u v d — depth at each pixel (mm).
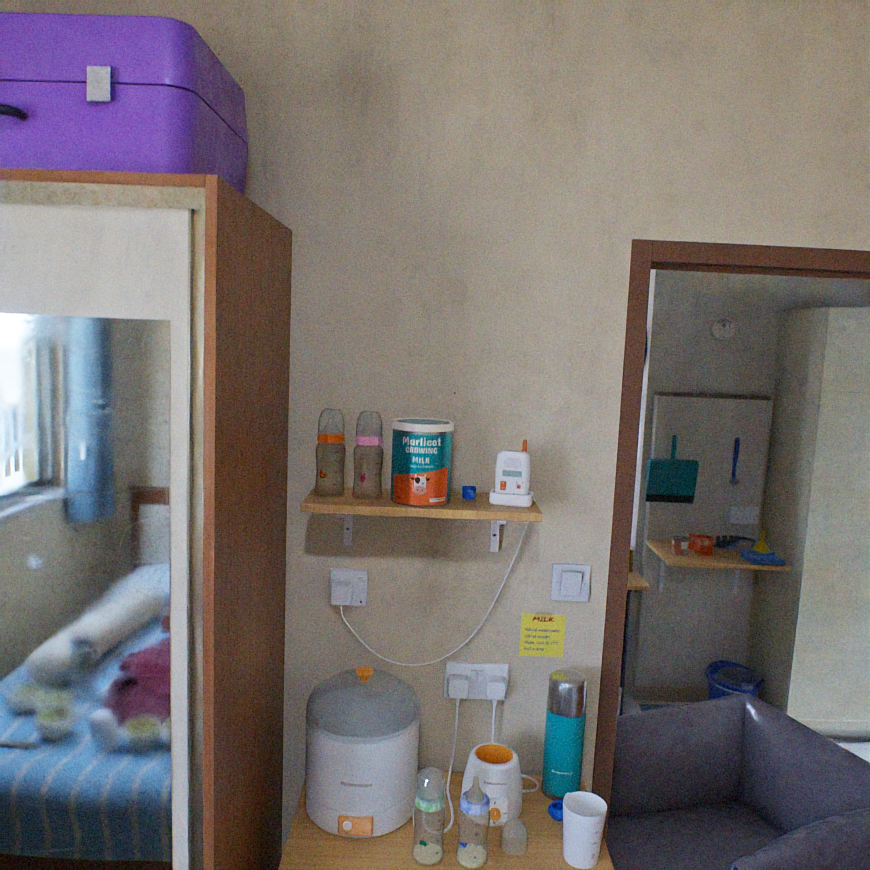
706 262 1661
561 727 1668
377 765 1518
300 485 1725
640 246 1657
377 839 1537
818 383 3462
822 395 3440
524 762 1806
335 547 1743
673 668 4036
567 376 1696
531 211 1653
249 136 1634
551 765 1688
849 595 3562
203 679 1171
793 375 3710
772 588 3838
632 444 1710
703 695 4045
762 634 3927
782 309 3865
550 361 1692
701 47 1611
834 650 3594
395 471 1570
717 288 3853
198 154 1226
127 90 1152
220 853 1244
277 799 1741
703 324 3875
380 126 1631
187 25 1169
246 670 1385
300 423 1708
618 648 1767
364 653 1773
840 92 1622
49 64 1148
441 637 1768
